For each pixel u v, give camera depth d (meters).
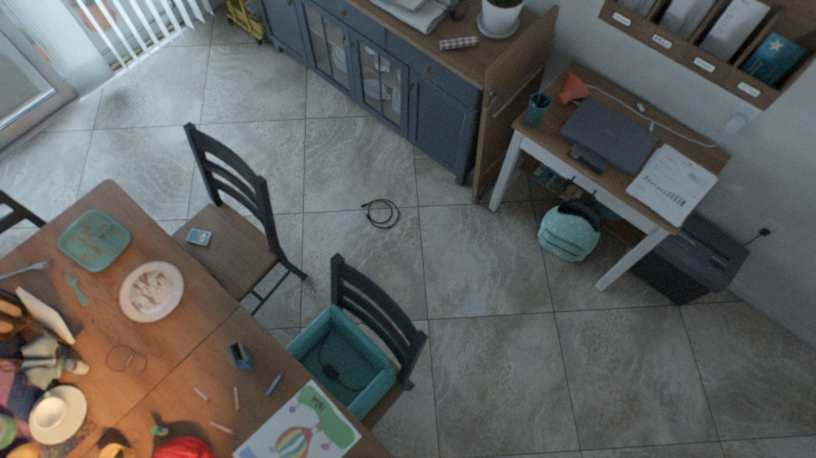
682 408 2.242
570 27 2.049
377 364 1.688
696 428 2.206
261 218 1.924
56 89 2.858
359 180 2.747
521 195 2.704
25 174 2.770
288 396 1.544
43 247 1.758
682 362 2.327
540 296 2.464
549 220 2.410
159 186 2.735
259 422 1.512
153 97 2.994
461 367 2.321
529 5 2.113
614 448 2.173
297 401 1.536
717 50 1.659
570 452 2.167
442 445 2.181
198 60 3.116
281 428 1.504
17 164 2.797
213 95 2.999
